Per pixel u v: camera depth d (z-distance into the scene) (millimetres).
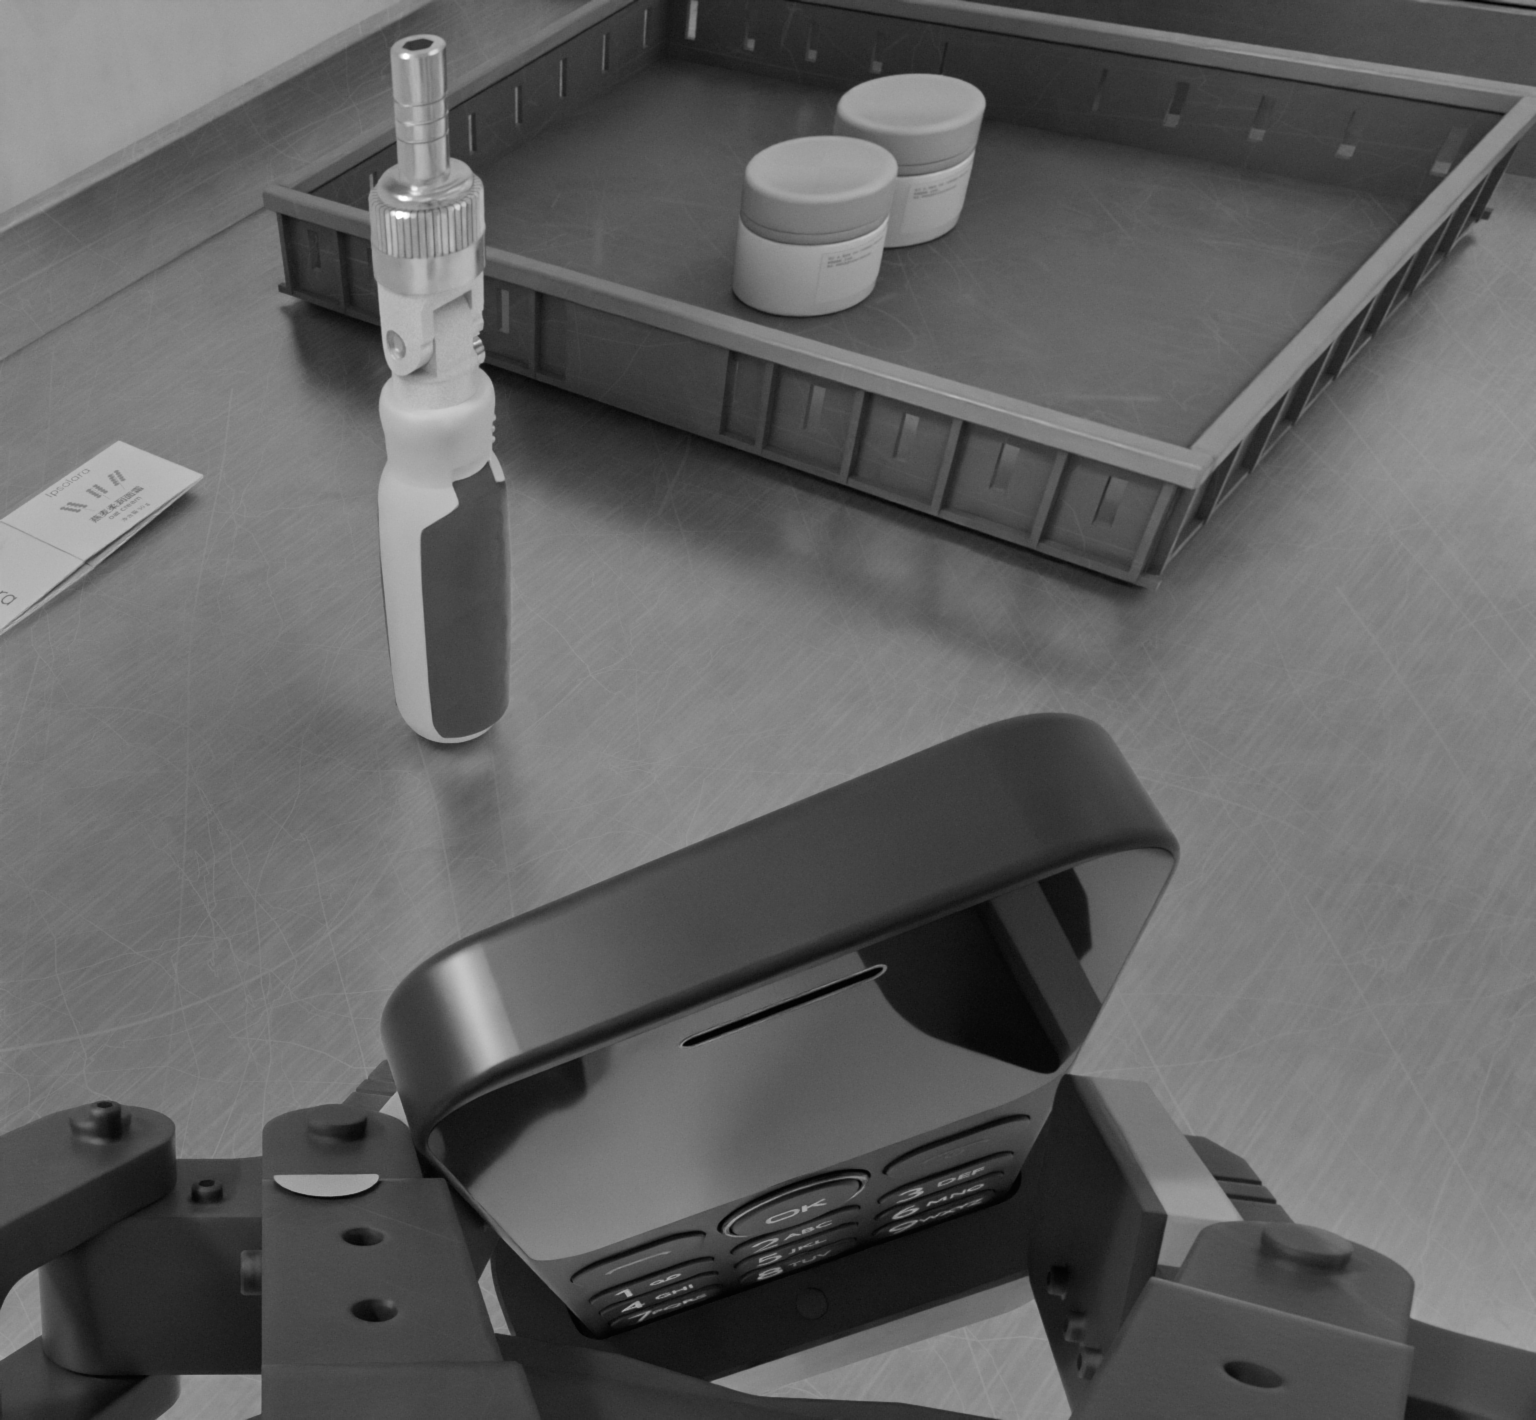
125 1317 110
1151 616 444
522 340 560
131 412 594
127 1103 376
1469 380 499
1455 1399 85
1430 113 542
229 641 492
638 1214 138
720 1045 102
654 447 533
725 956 93
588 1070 99
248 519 536
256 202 693
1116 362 519
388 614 411
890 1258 181
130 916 418
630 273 601
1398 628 428
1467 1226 313
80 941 414
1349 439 487
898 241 585
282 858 425
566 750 439
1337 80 555
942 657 444
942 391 449
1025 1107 142
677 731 438
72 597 518
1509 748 395
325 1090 371
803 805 96
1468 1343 91
